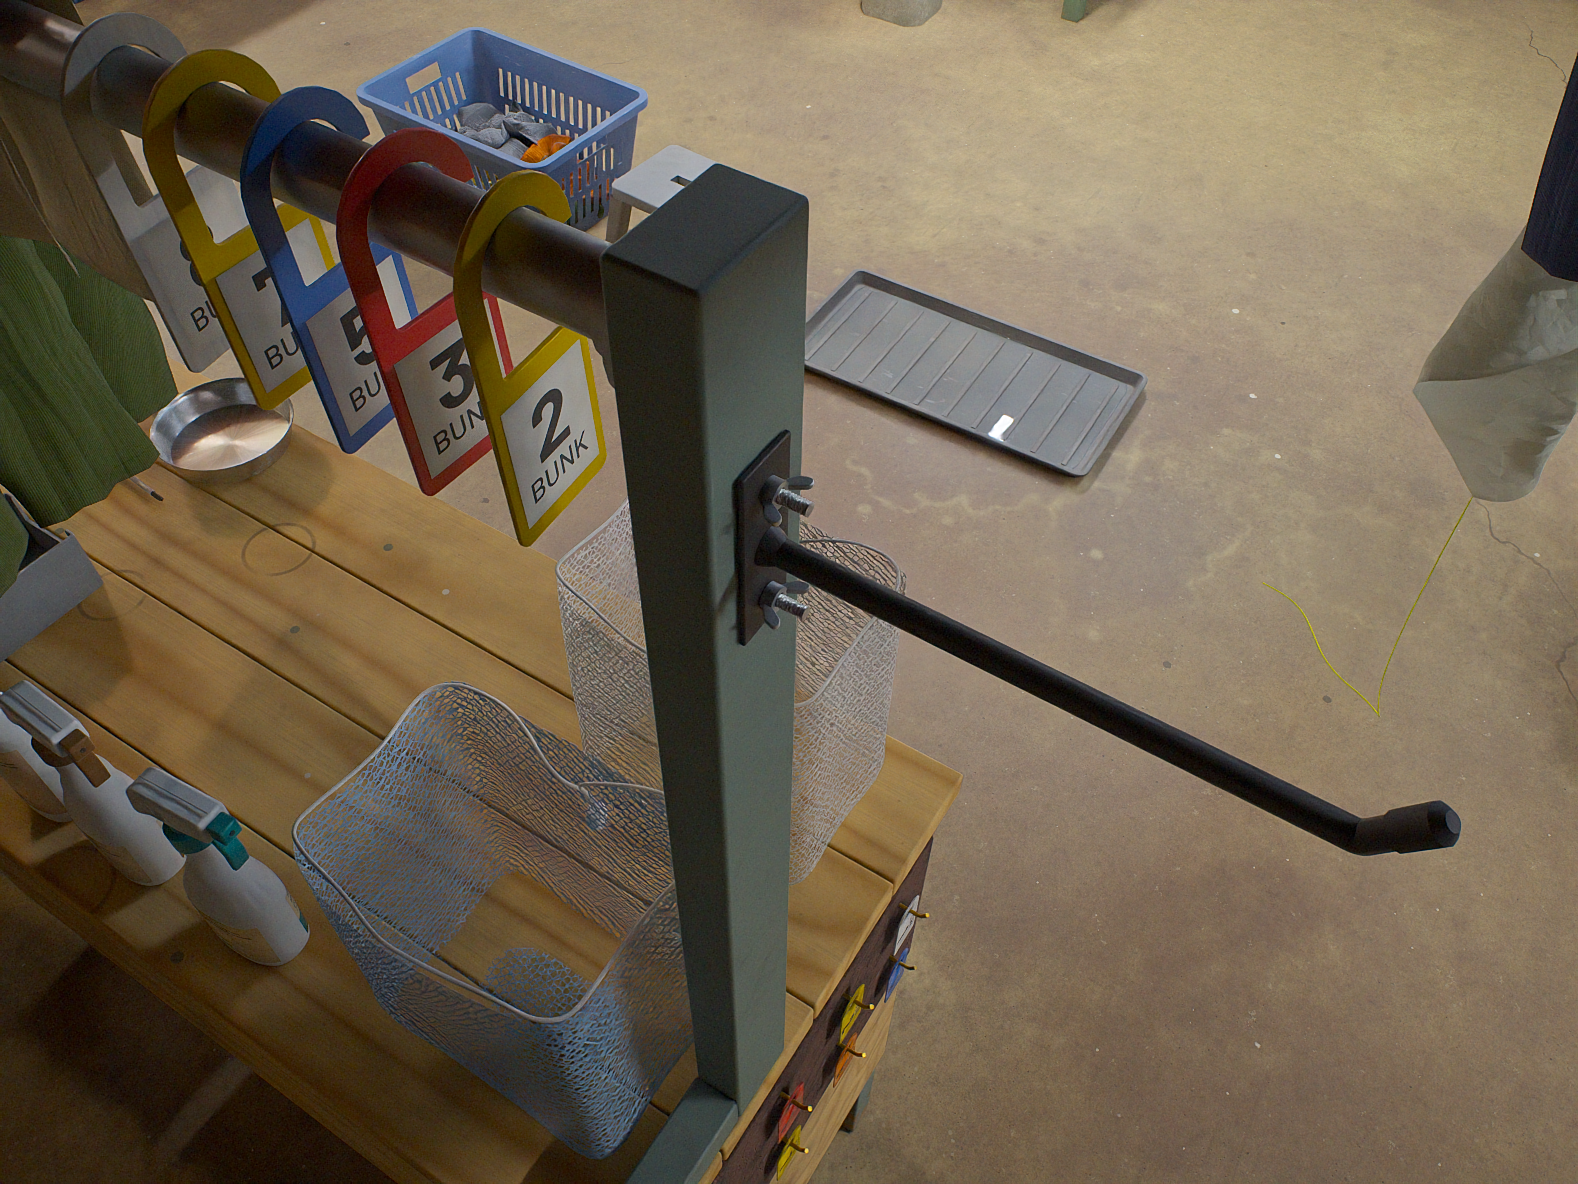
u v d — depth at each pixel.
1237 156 3.408
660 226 0.385
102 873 1.061
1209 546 2.482
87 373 1.066
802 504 0.452
